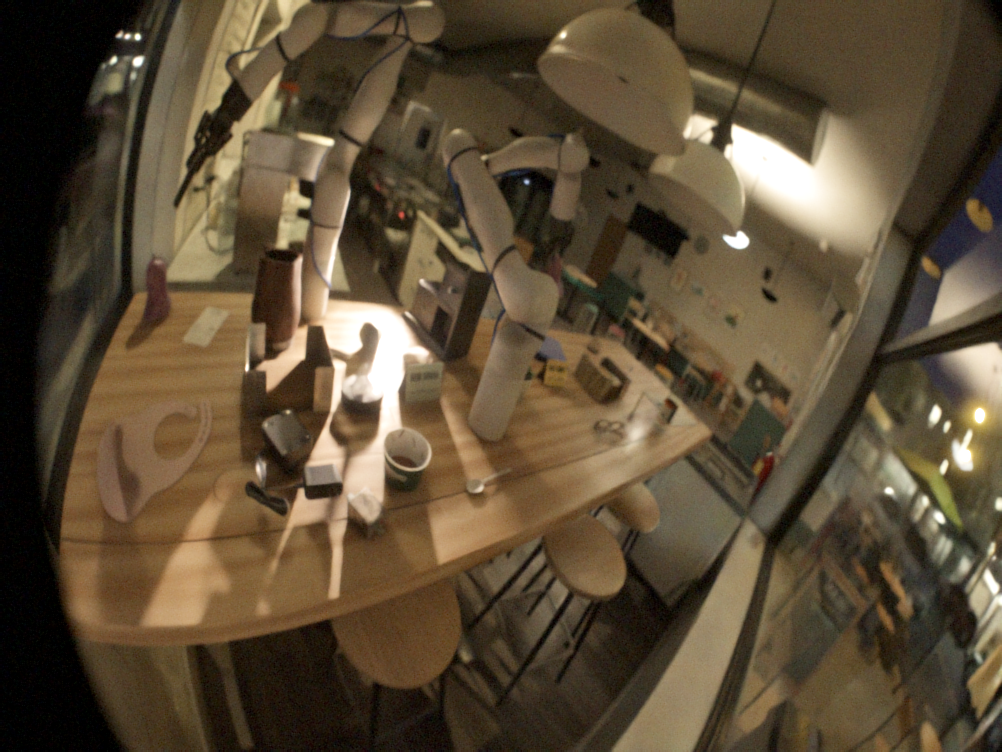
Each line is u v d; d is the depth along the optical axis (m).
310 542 0.368
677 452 1.276
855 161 1.924
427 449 0.575
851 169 2.071
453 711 1.064
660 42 0.701
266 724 0.558
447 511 0.562
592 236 9.675
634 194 8.707
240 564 0.269
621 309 8.477
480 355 1.067
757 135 2.177
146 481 0.194
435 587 0.745
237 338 0.512
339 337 0.743
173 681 0.258
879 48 0.787
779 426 3.590
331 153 0.610
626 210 8.897
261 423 0.436
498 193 0.710
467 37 4.554
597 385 1.251
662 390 1.821
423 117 6.397
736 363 7.121
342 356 0.699
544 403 1.043
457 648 1.266
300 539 0.360
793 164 2.934
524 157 0.785
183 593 0.175
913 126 0.981
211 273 0.752
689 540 1.932
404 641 0.599
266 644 0.778
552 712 1.252
